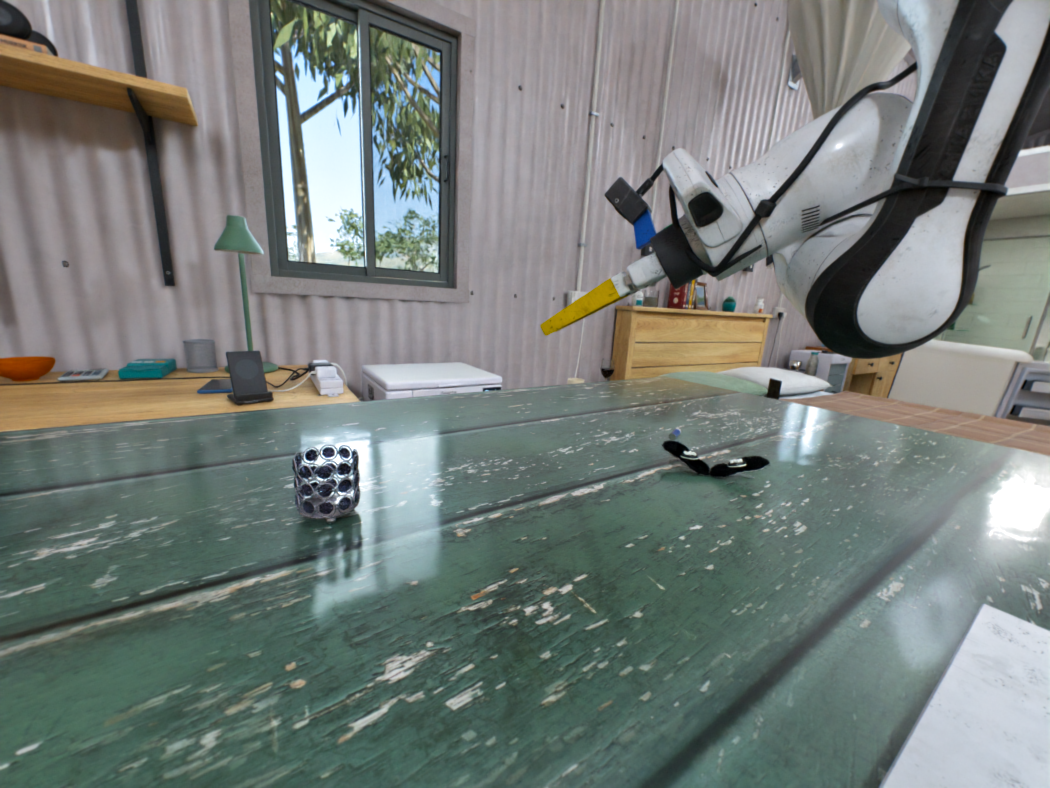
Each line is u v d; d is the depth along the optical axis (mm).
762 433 918
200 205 1302
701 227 367
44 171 1128
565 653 309
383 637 314
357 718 253
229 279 1393
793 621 354
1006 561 462
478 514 503
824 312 328
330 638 310
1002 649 322
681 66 2163
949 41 254
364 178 1557
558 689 279
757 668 304
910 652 326
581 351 2258
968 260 282
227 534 434
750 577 410
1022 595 404
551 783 224
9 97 1058
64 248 1181
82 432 699
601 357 2343
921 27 271
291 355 1535
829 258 335
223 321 1408
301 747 235
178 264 1307
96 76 976
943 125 261
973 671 300
